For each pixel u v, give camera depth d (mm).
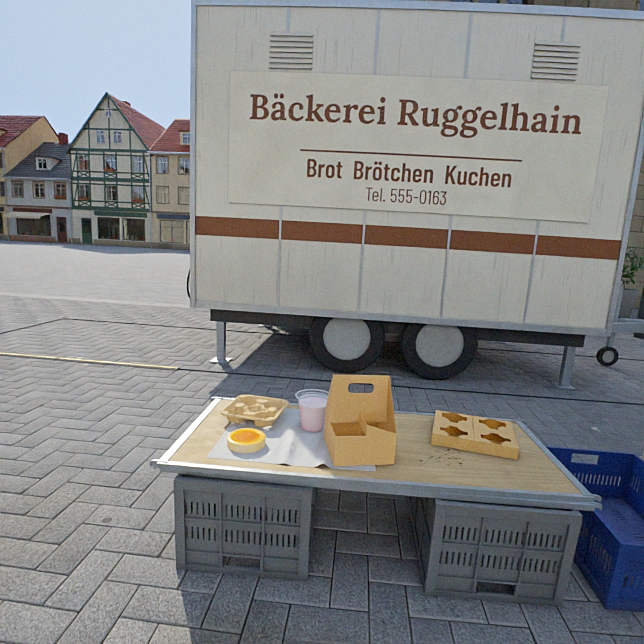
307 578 1225
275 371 3234
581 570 1299
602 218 2873
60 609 1066
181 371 3098
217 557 1223
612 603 1154
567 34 2675
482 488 1154
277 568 1221
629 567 1137
